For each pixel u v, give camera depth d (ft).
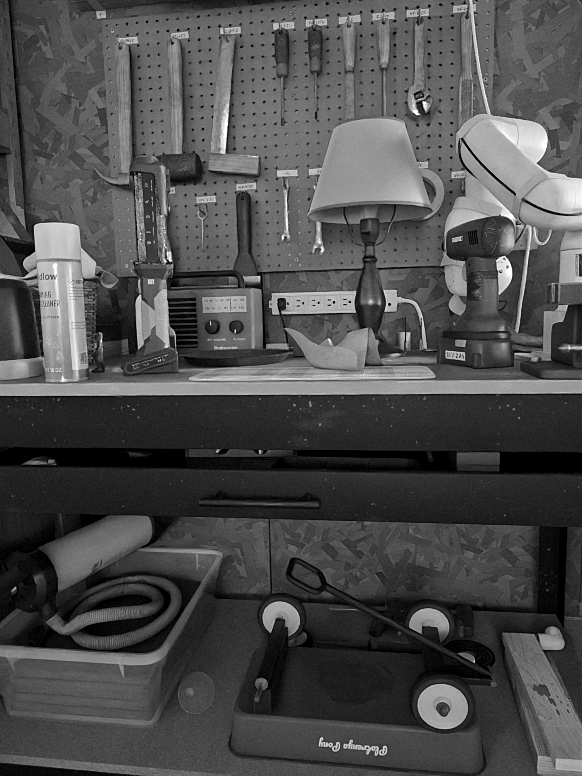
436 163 4.532
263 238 4.793
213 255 4.869
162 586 4.591
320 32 4.378
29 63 4.959
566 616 4.921
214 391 2.815
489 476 2.670
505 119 3.389
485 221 2.995
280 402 2.853
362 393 2.717
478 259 3.114
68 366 2.961
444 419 2.752
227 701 3.755
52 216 5.103
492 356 3.092
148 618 4.218
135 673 3.578
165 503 2.911
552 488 2.637
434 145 4.517
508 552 4.919
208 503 2.725
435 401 2.747
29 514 4.380
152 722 3.565
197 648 4.338
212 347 4.371
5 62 4.787
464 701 3.032
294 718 3.248
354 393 2.722
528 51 4.413
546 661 3.808
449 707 3.013
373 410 2.794
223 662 4.173
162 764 3.245
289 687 3.512
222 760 3.263
